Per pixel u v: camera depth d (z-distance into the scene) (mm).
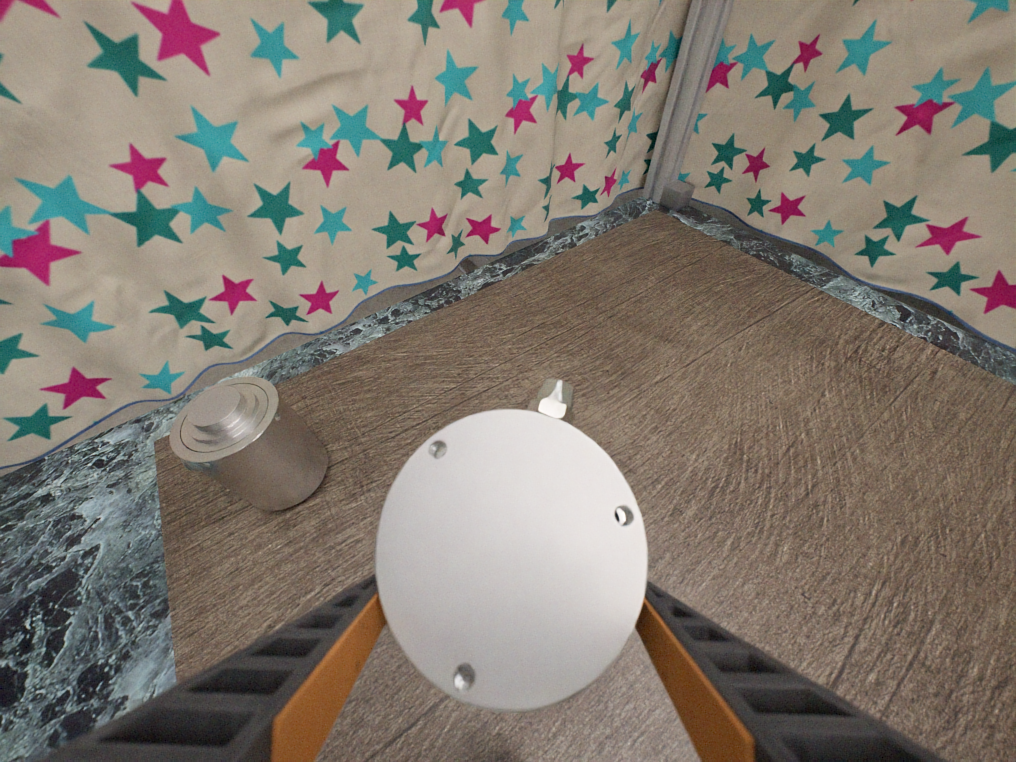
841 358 451
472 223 573
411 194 476
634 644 283
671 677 89
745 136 597
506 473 118
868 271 527
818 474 361
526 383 444
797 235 595
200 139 328
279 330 505
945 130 424
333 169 423
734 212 663
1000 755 240
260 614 304
